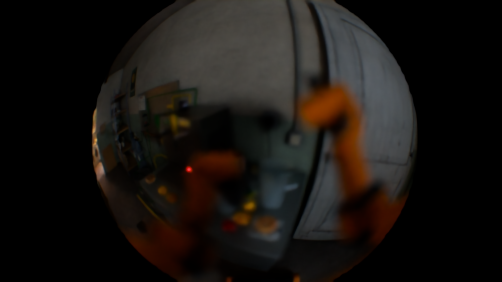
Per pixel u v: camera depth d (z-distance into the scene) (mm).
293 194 736
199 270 114
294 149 879
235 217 568
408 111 326
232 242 458
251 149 994
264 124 839
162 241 128
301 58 654
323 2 301
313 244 1039
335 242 962
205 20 699
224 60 814
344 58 503
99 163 1639
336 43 479
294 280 490
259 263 562
